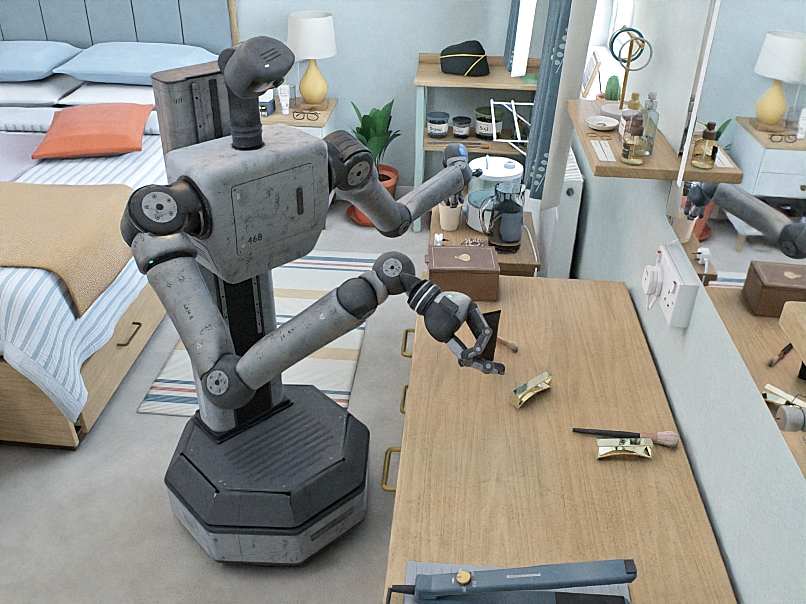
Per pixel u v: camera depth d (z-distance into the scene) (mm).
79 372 2060
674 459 1157
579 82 1647
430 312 1205
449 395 1289
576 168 2228
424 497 1082
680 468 1139
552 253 2269
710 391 1118
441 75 3229
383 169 3667
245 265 1489
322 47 3191
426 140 3395
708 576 963
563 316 1518
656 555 994
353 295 1205
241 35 3446
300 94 3580
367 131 3396
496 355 1395
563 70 1604
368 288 1216
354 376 2558
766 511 896
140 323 2465
